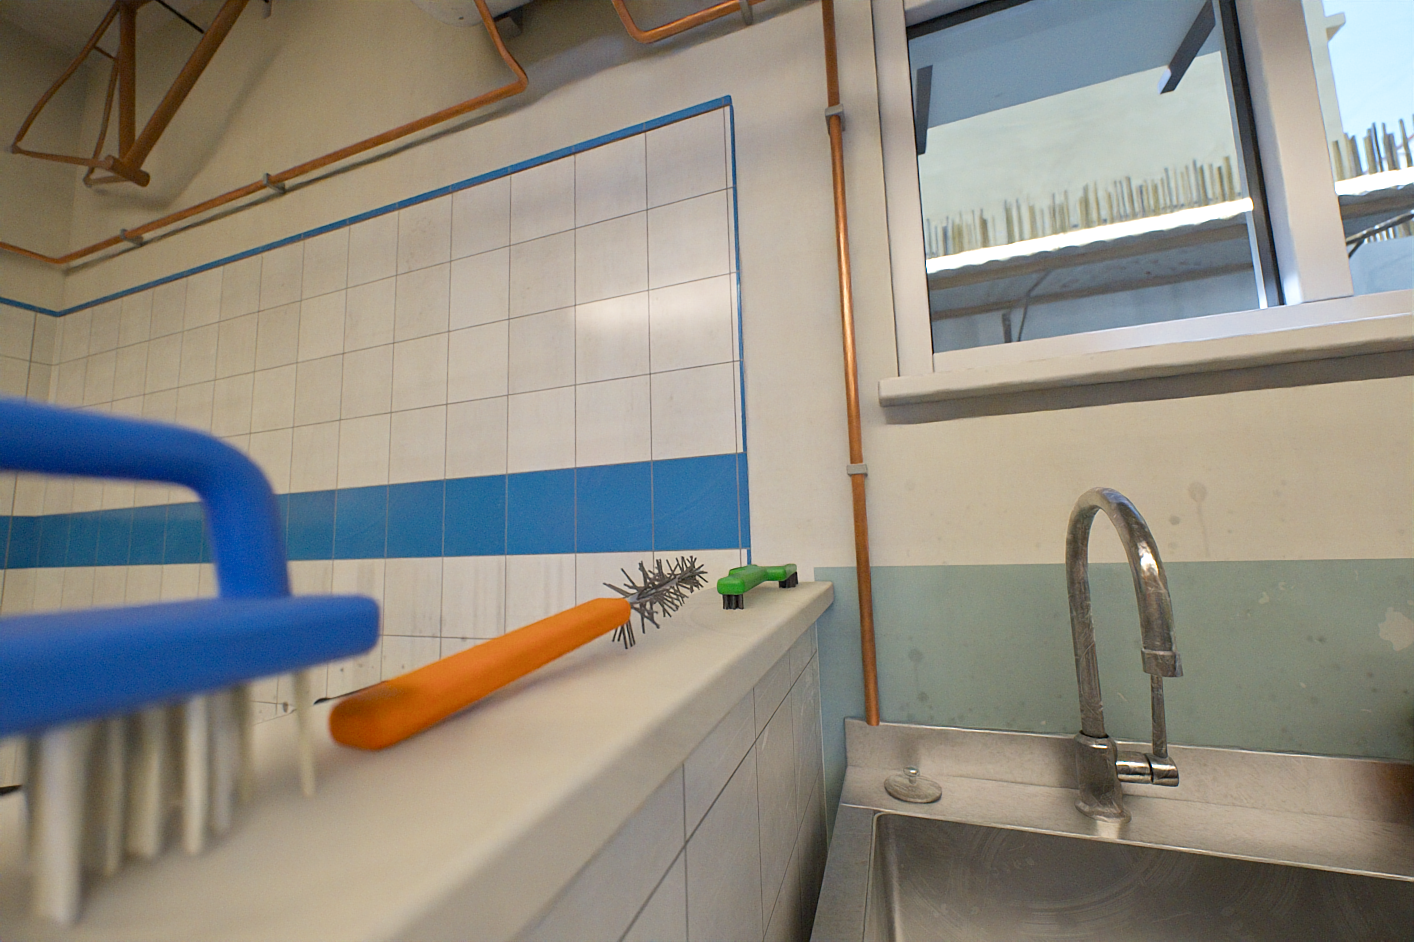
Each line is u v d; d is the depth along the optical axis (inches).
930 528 28.32
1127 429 25.80
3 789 20.05
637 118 37.27
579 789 5.84
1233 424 24.45
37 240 60.46
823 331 31.32
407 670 38.93
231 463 5.34
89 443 4.38
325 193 47.90
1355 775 21.55
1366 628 22.27
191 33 58.26
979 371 26.45
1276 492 23.70
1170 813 22.24
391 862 4.32
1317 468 23.31
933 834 22.47
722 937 12.80
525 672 8.89
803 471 30.90
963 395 27.75
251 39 54.25
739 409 32.27
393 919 3.74
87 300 60.13
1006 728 26.25
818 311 31.54
